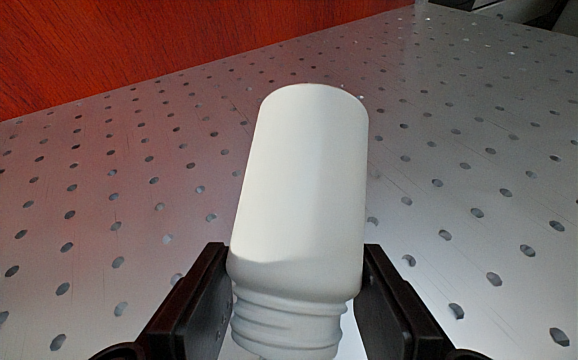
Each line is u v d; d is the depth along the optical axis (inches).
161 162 13.42
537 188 10.59
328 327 2.63
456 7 42.21
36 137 15.90
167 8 18.03
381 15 27.31
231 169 12.68
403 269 8.70
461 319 7.57
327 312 2.55
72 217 11.30
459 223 9.74
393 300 2.33
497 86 16.13
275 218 2.65
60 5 15.31
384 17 26.80
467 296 7.99
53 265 9.75
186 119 16.09
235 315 2.87
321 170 2.80
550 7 98.26
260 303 2.53
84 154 14.37
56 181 12.99
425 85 16.83
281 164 2.88
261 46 23.43
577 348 6.92
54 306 8.69
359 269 2.82
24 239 10.68
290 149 2.92
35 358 7.67
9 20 14.68
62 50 16.70
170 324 2.00
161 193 11.91
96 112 17.49
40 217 11.43
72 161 14.01
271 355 2.40
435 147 12.71
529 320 7.43
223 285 3.15
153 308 8.41
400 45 21.56
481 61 18.57
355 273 2.72
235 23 20.98
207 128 15.25
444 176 11.39
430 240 9.35
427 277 8.47
